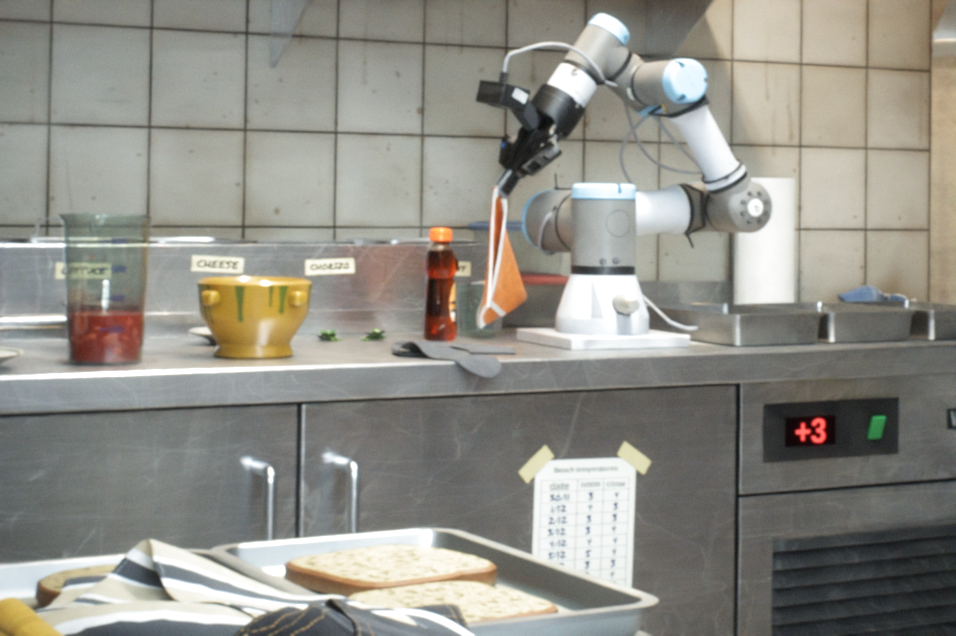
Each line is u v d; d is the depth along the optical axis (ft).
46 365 7.321
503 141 9.217
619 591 3.569
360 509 7.648
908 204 11.844
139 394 7.118
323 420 7.578
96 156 9.378
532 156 8.953
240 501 7.404
